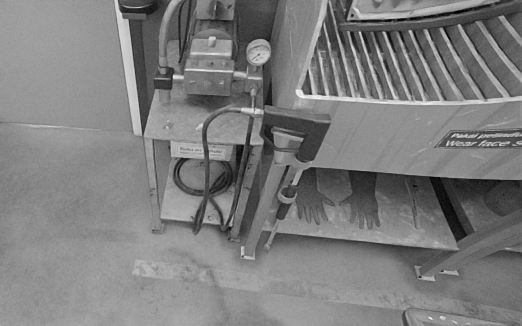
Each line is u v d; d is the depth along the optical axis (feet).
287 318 4.460
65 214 5.576
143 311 4.597
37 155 6.378
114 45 5.215
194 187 5.326
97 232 5.347
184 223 5.367
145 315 4.565
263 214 4.088
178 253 5.068
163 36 3.318
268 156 5.079
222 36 3.698
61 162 6.250
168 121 3.760
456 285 4.616
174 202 5.177
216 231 5.256
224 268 4.898
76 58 5.497
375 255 4.908
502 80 3.096
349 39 3.552
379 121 2.813
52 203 5.718
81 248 5.197
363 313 4.448
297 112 2.763
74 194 5.808
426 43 3.452
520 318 4.410
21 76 5.949
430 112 2.684
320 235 4.284
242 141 3.603
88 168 6.137
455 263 4.536
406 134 2.874
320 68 3.292
